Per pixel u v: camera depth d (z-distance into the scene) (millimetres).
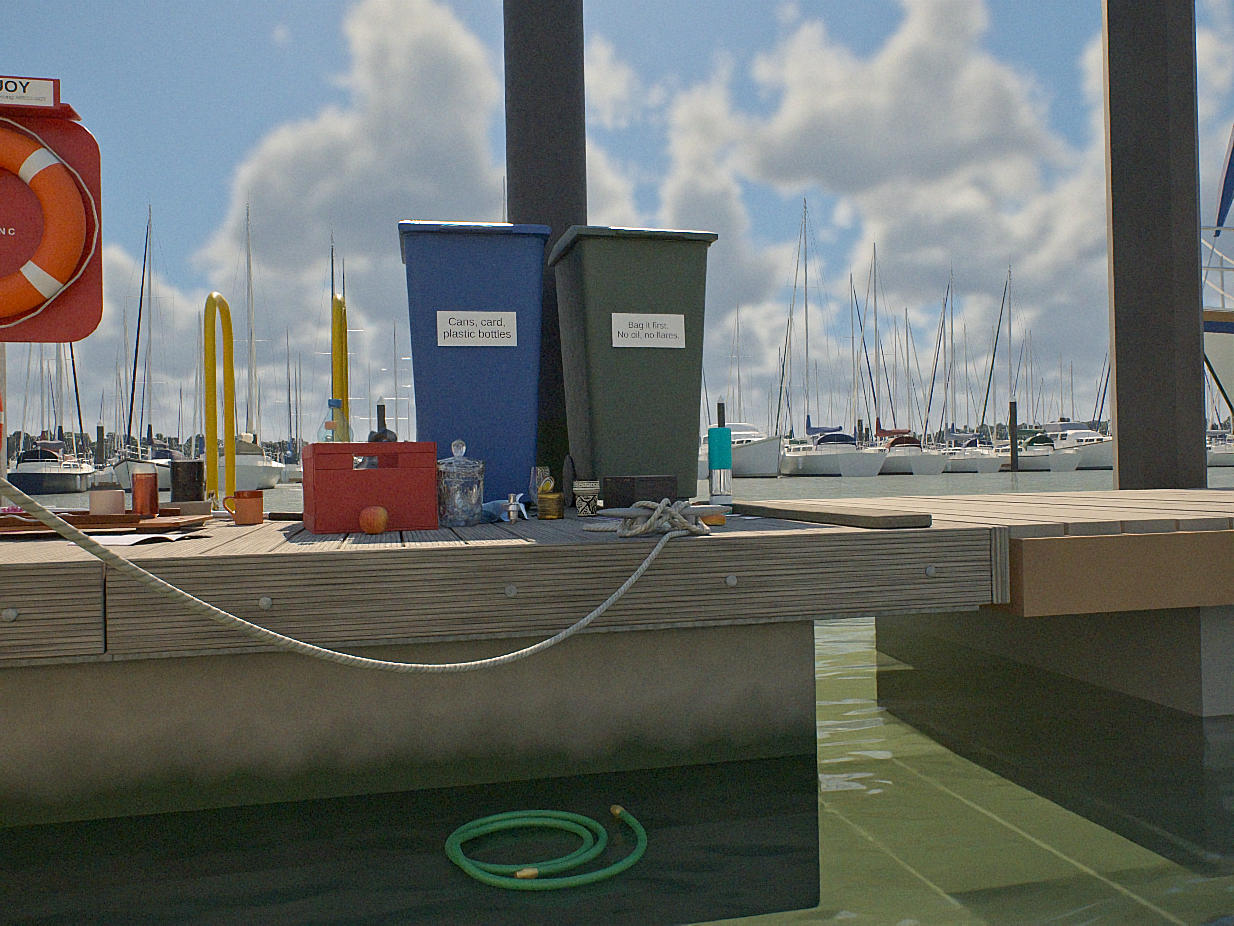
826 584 2066
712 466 2928
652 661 2123
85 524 2402
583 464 3542
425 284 3259
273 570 1818
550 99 4039
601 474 3403
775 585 2040
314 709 1965
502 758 2048
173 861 1902
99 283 3461
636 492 2715
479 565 1903
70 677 1866
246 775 1934
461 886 2025
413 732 2008
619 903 2100
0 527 2368
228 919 1923
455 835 1712
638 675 2116
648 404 3431
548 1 4042
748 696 2171
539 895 2061
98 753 1875
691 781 2139
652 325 3419
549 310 4029
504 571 1914
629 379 3410
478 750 2037
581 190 4123
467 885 2028
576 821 1791
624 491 2788
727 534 2095
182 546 2056
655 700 2124
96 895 1871
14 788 1842
